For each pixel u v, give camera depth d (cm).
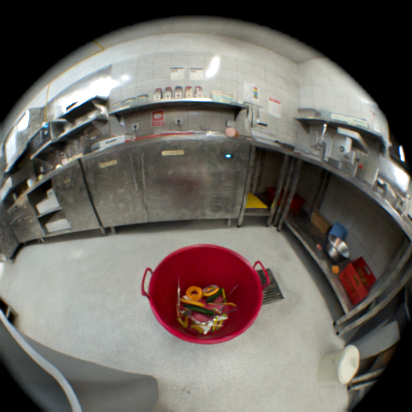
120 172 86.3
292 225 113.6
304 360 41.2
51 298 65.4
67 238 129.1
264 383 37.7
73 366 14.8
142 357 52.0
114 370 36.4
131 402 14.8
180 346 59.2
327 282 81.6
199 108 100.8
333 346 38.9
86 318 63.1
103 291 81.6
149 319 70.5
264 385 36.7
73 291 76.5
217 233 133.7
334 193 91.1
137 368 46.4
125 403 12.5
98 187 90.1
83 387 7.1
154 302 48.0
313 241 95.2
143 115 98.5
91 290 80.5
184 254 70.9
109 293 81.1
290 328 60.9
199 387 40.7
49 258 99.9
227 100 80.6
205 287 88.1
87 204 97.7
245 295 61.6
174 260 68.4
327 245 79.1
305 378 30.9
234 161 90.9
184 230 137.2
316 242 94.2
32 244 118.4
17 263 80.4
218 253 72.2
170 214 118.8
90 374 15.3
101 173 82.8
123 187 95.3
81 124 66.1
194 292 85.5
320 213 120.3
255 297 51.2
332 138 62.2
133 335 61.4
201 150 83.9
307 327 58.0
